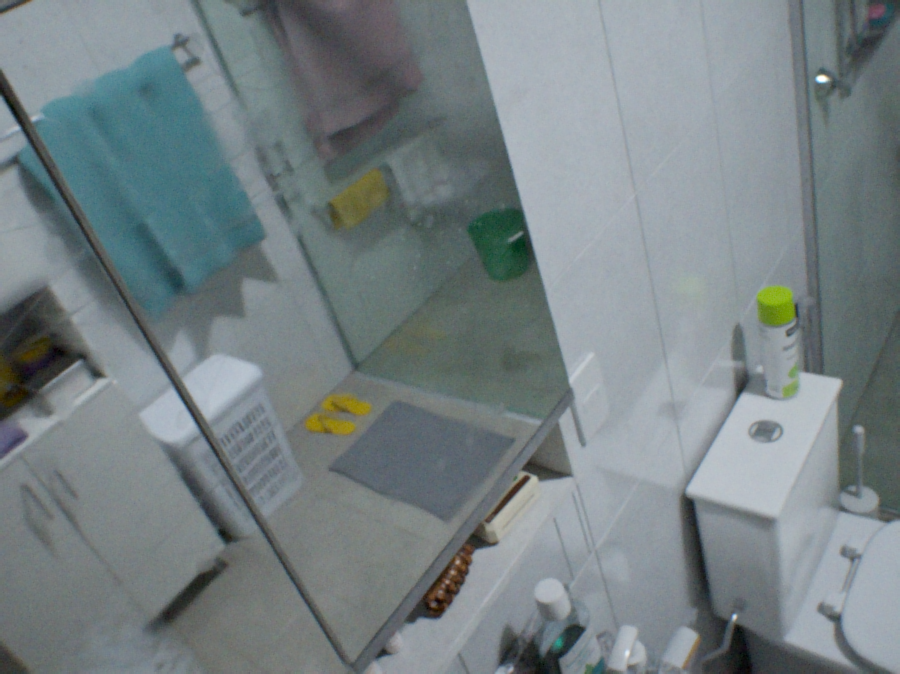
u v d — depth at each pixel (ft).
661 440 4.501
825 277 6.574
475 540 2.896
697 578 5.286
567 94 3.289
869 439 7.815
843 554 5.461
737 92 4.631
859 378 8.066
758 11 4.710
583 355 3.693
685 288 4.452
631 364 4.078
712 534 4.867
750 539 4.682
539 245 3.290
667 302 4.300
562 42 3.209
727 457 4.863
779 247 5.575
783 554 4.699
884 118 7.392
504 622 3.512
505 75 2.961
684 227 4.329
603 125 3.539
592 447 3.890
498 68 2.924
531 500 2.921
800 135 5.542
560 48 3.205
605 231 3.684
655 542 4.654
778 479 4.613
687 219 4.344
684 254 4.378
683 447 4.762
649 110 3.843
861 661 4.834
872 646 4.743
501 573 2.742
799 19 5.087
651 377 4.281
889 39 7.163
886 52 7.139
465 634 2.607
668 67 3.931
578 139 3.400
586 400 3.713
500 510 2.842
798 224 5.830
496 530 2.811
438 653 2.557
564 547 3.825
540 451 3.037
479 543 2.879
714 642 5.775
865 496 6.748
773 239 5.455
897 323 9.004
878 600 4.951
